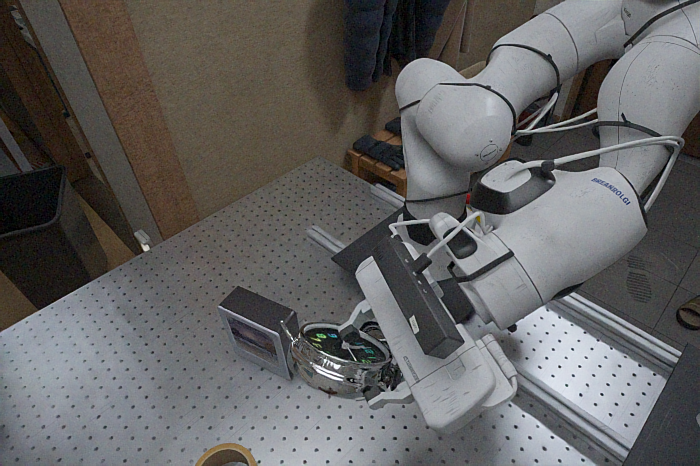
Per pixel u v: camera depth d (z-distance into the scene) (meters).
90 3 0.988
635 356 0.795
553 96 0.682
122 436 0.719
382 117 2.011
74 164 2.489
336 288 0.932
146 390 0.777
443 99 0.647
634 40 0.626
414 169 0.769
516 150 2.626
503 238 0.417
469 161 0.630
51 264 1.616
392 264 0.416
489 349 0.409
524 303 0.406
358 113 1.877
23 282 1.623
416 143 0.754
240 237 1.055
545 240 0.401
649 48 0.508
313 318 0.879
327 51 1.588
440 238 0.413
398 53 1.704
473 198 0.503
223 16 1.248
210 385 0.781
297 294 0.924
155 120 1.230
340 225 1.074
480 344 0.415
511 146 2.455
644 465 0.629
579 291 1.851
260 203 1.145
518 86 0.643
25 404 0.764
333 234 1.052
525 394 0.739
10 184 1.727
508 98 0.634
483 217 0.443
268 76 1.457
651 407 0.726
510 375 0.388
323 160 1.278
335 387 0.434
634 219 0.390
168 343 0.846
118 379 0.794
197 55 1.249
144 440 0.714
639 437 0.657
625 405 0.731
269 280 0.954
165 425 0.731
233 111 1.424
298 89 1.576
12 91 2.319
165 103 1.248
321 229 1.021
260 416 0.738
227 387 0.777
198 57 1.253
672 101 0.490
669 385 0.715
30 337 0.865
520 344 0.821
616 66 0.533
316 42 1.533
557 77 0.655
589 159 2.539
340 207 1.123
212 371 0.801
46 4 1.058
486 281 0.405
